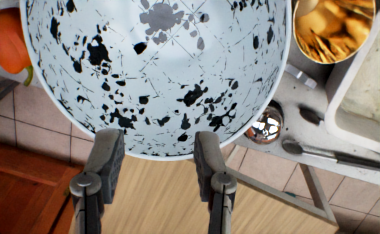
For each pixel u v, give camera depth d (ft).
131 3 1.352
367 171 1.986
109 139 0.445
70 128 5.158
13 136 5.212
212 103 1.428
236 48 1.380
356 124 1.523
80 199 0.345
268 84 1.158
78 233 0.312
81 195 0.353
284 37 1.036
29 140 5.265
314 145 1.865
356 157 1.922
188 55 1.482
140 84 1.464
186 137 1.362
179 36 1.437
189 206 2.079
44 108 4.940
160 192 2.003
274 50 1.137
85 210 0.332
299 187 5.998
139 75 1.467
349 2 1.134
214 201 0.372
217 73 1.452
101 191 0.377
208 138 0.483
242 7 1.288
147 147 1.308
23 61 1.323
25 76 1.579
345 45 1.112
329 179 5.903
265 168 5.723
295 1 0.998
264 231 2.232
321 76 1.625
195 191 2.007
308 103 1.709
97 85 1.332
